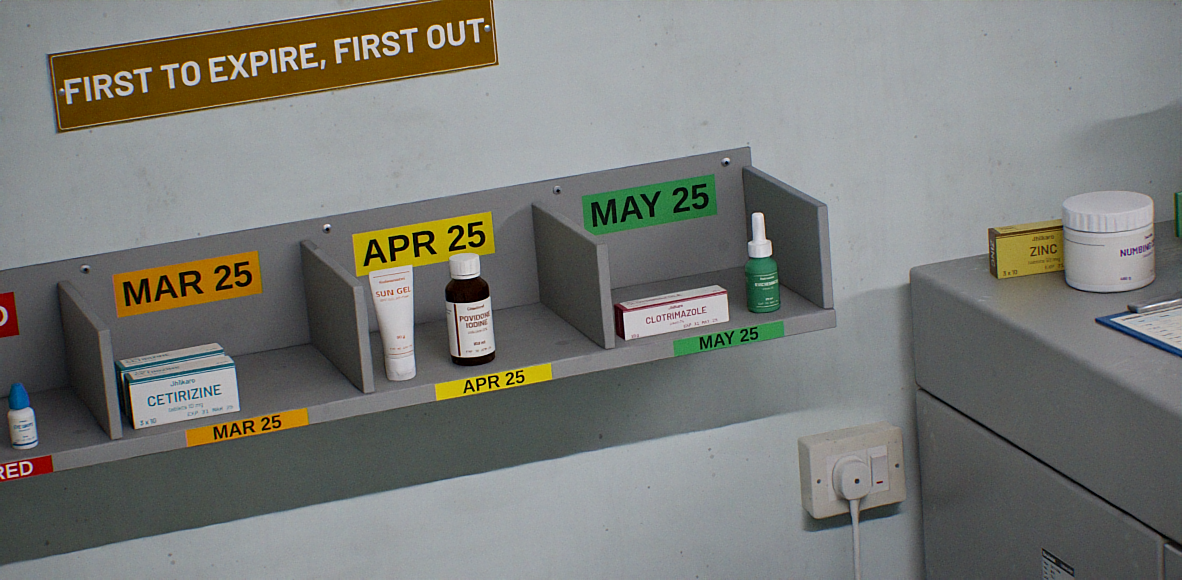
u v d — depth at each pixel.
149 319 3.304
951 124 3.567
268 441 3.385
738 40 3.458
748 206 3.489
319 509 3.423
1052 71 3.594
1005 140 3.595
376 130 3.345
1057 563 3.305
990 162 3.595
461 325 3.234
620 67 3.420
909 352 3.617
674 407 3.535
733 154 3.481
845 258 3.562
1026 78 3.585
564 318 3.372
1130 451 3.111
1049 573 3.327
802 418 3.591
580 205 3.435
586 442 3.509
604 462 3.522
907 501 3.661
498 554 3.505
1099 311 3.322
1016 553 3.396
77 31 3.215
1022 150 3.605
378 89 3.335
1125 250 3.365
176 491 3.364
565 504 3.518
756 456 3.583
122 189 3.269
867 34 3.507
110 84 3.235
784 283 3.427
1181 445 3.013
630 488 3.540
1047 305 3.357
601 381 3.498
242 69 3.277
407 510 3.457
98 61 3.226
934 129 3.562
